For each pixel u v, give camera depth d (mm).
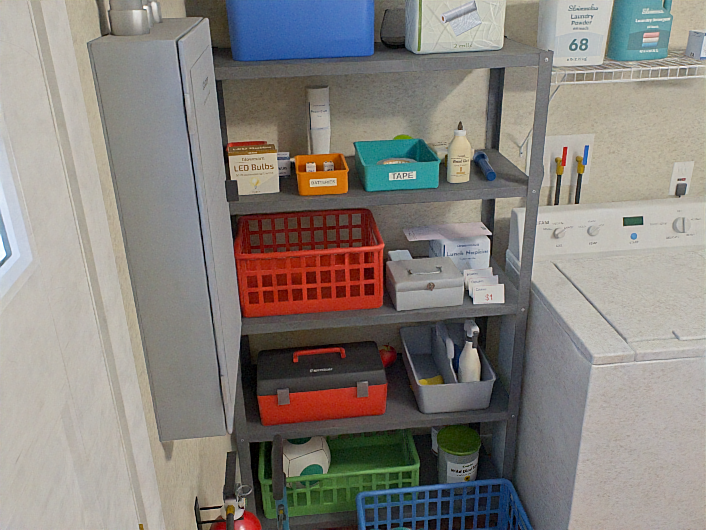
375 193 1758
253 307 1887
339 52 1660
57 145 673
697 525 1886
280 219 2167
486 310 1928
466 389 2054
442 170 1931
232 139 2044
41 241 612
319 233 2202
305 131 2057
